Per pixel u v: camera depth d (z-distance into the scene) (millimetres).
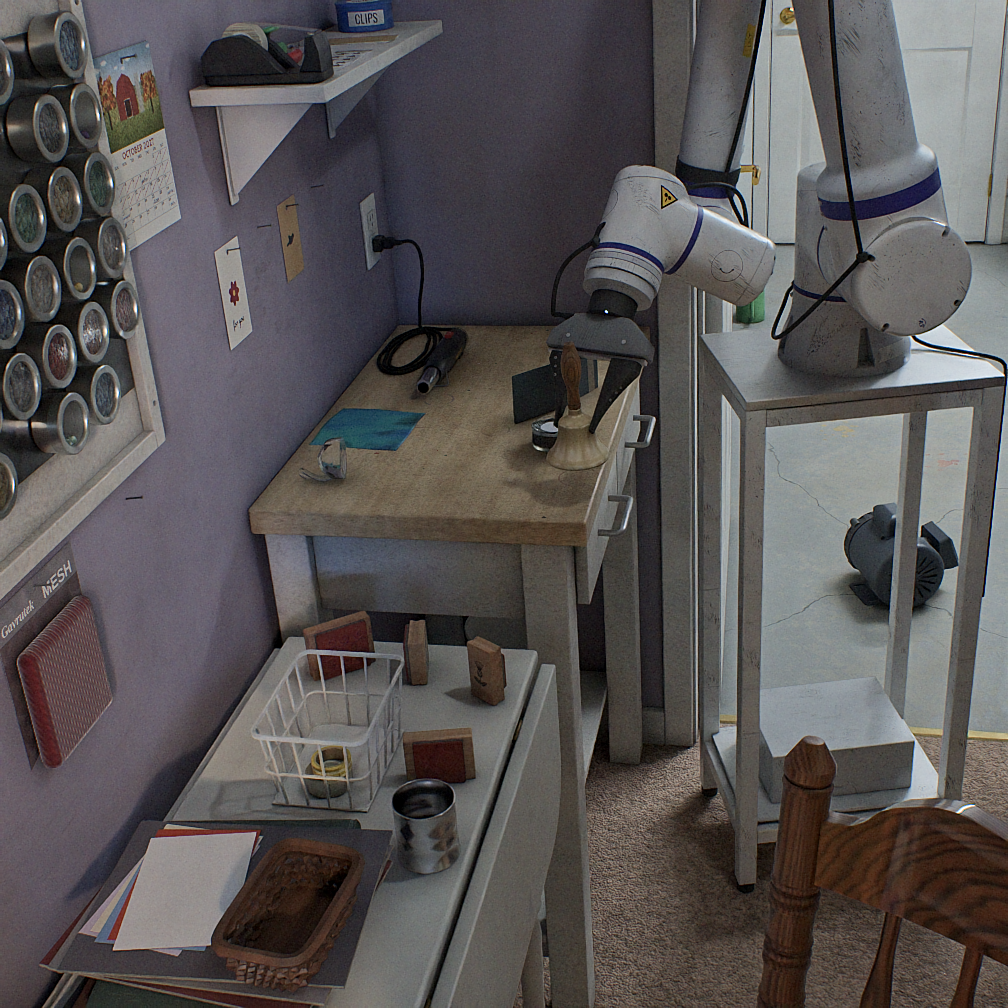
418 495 1818
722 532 2749
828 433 4085
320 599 1891
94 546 1427
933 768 2431
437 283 2427
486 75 2244
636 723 2666
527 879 1596
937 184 1748
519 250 2368
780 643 3073
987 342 4678
